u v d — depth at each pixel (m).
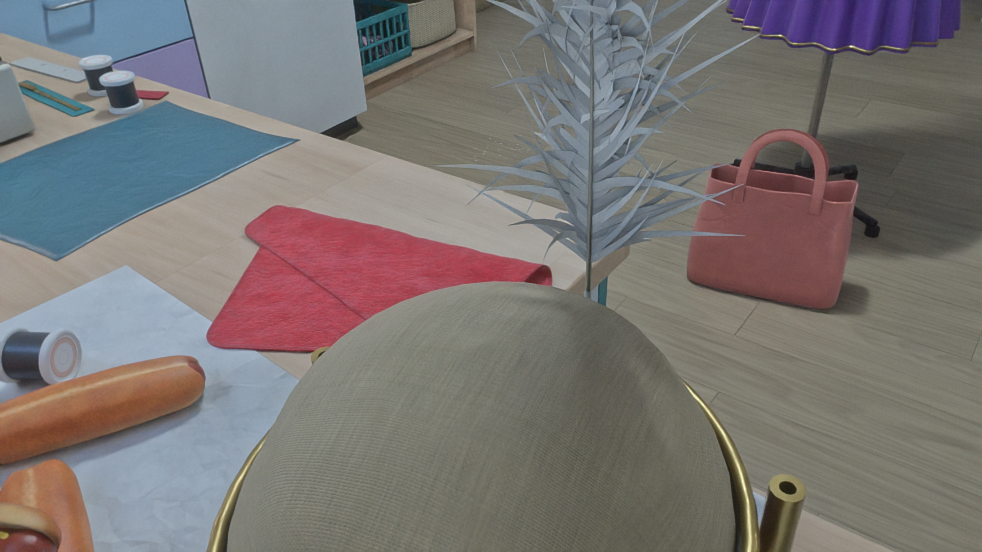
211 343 0.618
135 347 0.620
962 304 1.860
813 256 1.789
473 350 0.235
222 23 2.186
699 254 1.902
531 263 0.676
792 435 1.538
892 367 1.689
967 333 1.773
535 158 0.317
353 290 0.668
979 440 1.514
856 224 2.167
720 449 0.270
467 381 0.226
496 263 0.680
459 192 0.813
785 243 1.794
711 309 1.875
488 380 0.226
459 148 2.647
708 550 0.230
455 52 3.361
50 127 0.985
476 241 0.733
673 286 1.957
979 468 1.458
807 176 2.211
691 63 3.232
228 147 0.919
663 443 0.228
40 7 1.801
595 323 0.260
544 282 0.672
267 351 0.612
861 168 2.433
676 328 1.821
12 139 0.958
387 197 0.809
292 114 2.484
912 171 2.406
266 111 2.399
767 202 1.762
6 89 0.925
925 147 2.535
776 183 1.866
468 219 0.767
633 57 0.274
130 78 1.000
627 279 1.988
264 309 0.653
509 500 0.203
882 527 1.359
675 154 2.556
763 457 1.494
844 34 1.749
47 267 0.721
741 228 1.819
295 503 0.216
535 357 0.234
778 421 1.570
